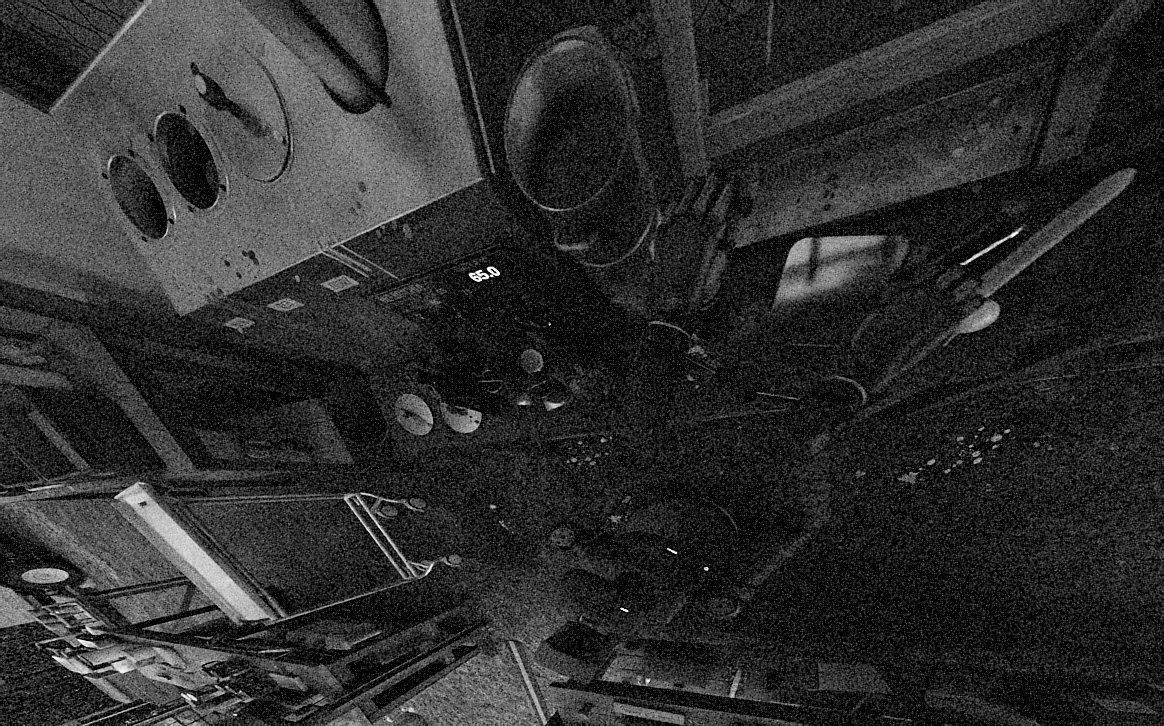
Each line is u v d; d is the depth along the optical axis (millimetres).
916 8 379
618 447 1417
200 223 440
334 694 1456
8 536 4230
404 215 369
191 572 1241
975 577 1271
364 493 1677
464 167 333
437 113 319
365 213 379
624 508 1552
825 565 1413
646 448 624
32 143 577
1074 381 947
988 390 1007
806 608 1538
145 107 390
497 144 355
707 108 444
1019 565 1210
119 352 952
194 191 440
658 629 1862
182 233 455
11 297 769
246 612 1280
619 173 324
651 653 1470
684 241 305
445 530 1956
